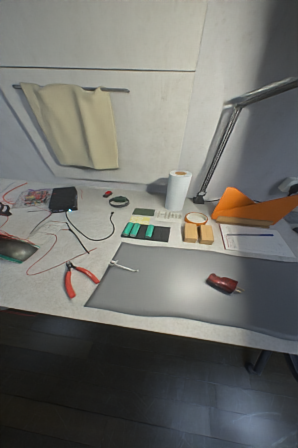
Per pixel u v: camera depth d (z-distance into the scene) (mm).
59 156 622
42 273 378
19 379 656
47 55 401
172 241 486
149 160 614
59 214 583
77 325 824
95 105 452
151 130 519
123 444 538
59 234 494
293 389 661
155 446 537
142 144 564
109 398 622
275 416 600
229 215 553
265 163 580
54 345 752
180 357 733
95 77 424
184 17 324
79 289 349
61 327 814
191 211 634
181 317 308
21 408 594
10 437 541
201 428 571
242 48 360
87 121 485
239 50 363
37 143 618
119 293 343
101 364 703
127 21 338
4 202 639
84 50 384
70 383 652
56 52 394
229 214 548
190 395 636
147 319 304
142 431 561
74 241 471
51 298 330
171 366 706
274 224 581
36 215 573
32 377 662
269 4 309
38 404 603
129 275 381
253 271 403
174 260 423
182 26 334
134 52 376
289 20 321
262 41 348
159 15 326
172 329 292
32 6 339
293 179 589
